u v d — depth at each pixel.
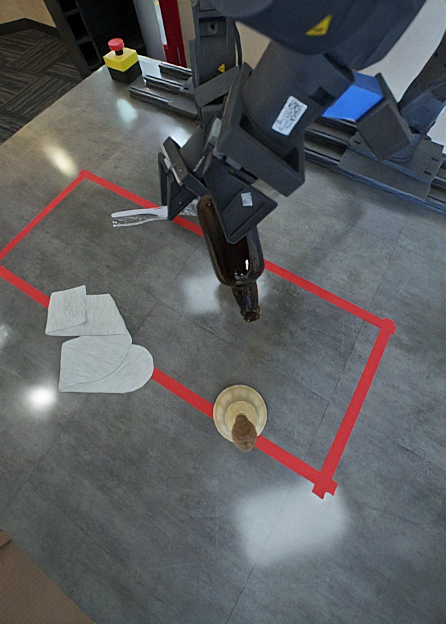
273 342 0.374
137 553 0.288
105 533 0.296
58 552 0.290
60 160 0.541
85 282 0.425
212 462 0.320
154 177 0.507
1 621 0.277
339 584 0.268
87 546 0.292
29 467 0.326
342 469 0.310
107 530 0.297
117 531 0.297
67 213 0.483
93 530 0.298
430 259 0.412
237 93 0.159
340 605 0.261
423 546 0.276
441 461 0.307
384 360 0.356
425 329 0.370
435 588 0.261
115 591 0.275
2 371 0.375
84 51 1.558
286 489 0.305
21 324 0.402
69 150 0.552
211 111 0.265
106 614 0.267
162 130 0.561
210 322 0.389
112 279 0.425
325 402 0.340
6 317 0.408
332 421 0.331
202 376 0.360
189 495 0.308
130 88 0.595
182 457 0.324
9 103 2.126
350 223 0.445
